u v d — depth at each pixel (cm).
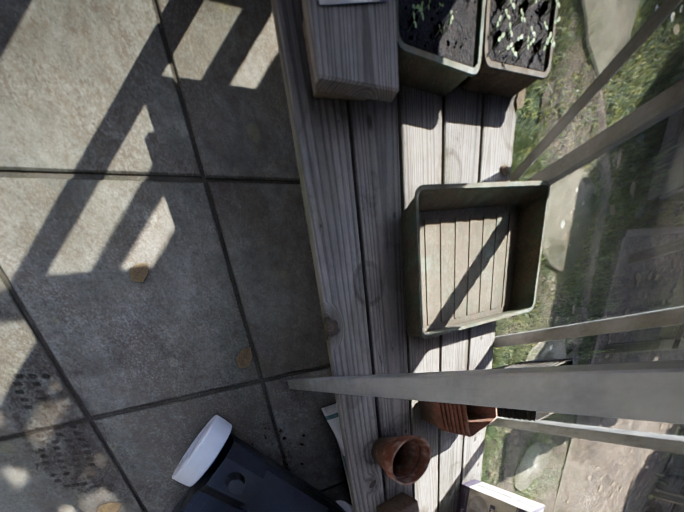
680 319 41.6
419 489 75.4
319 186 40.9
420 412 65.6
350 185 42.7
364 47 33.2
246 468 57.8
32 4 40.3
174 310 59.8
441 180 49.3
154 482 70.0
